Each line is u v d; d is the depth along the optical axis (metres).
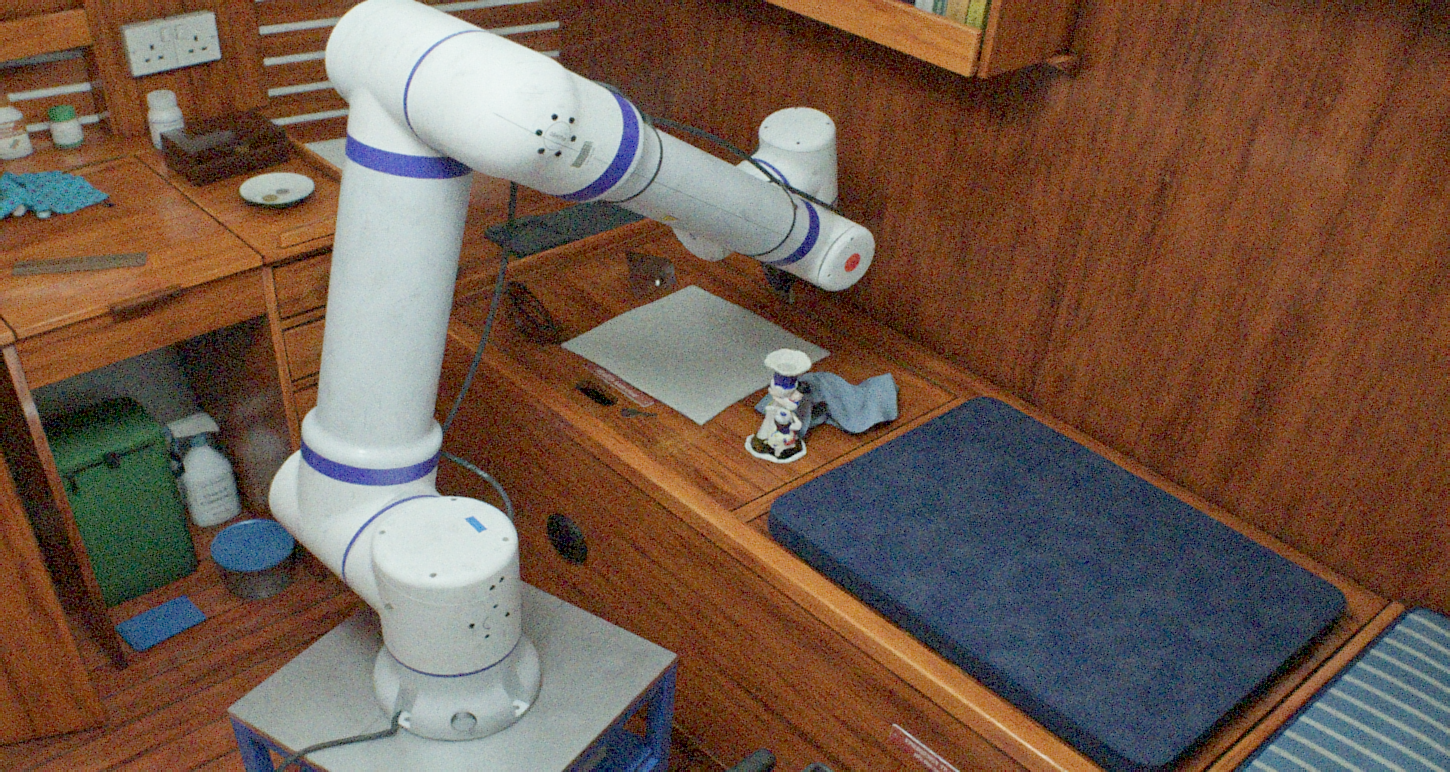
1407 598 1.659
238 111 2.228
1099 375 1.887
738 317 2.154
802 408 1.873
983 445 1.827
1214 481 1.813
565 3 2.441
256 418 2.188
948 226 1.980
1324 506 1.696
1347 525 1.682
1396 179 1.447
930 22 1.604
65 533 1.925
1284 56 1.482
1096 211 1.770
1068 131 1.748
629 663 1.668
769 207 1.509
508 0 2.402
